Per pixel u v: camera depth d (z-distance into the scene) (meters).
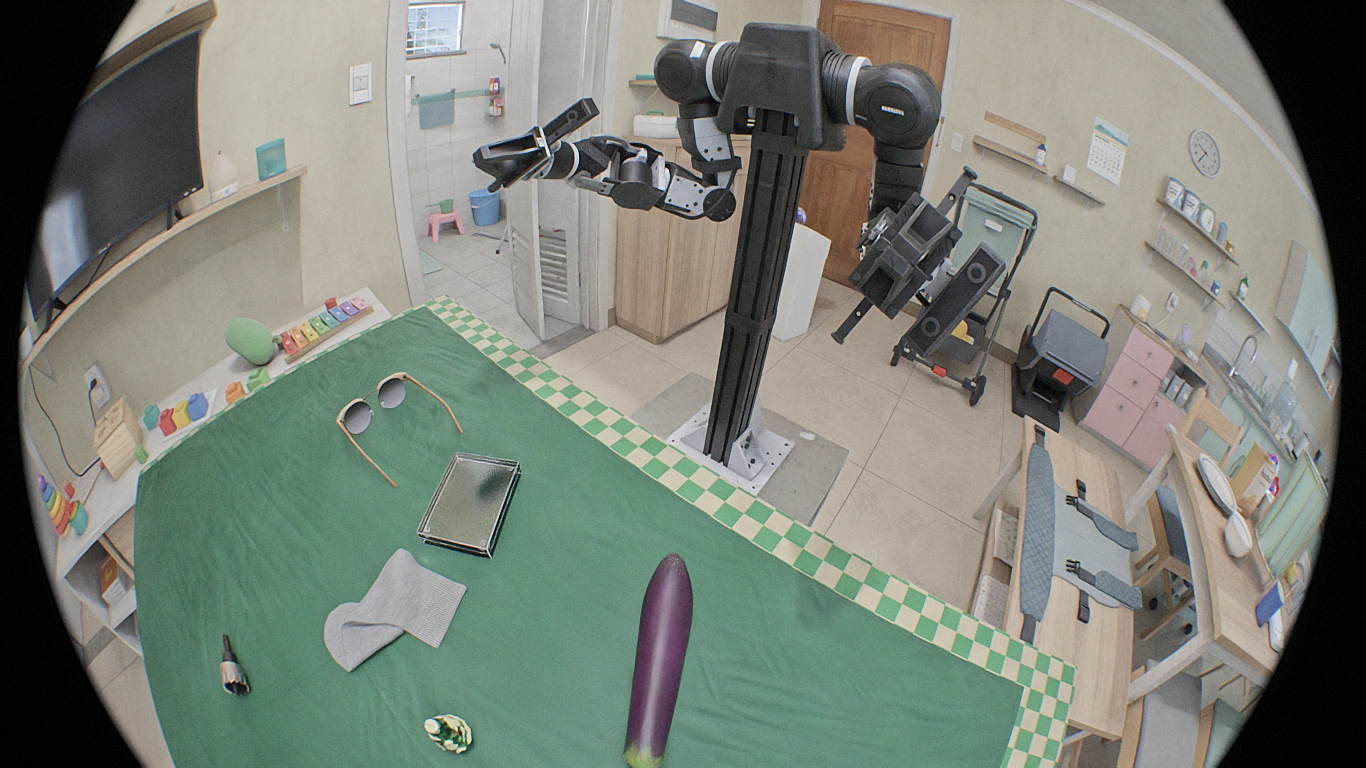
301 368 0.615
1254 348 0.738
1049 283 1.941
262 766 0.120
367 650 0.278
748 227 0.596
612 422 0.602
